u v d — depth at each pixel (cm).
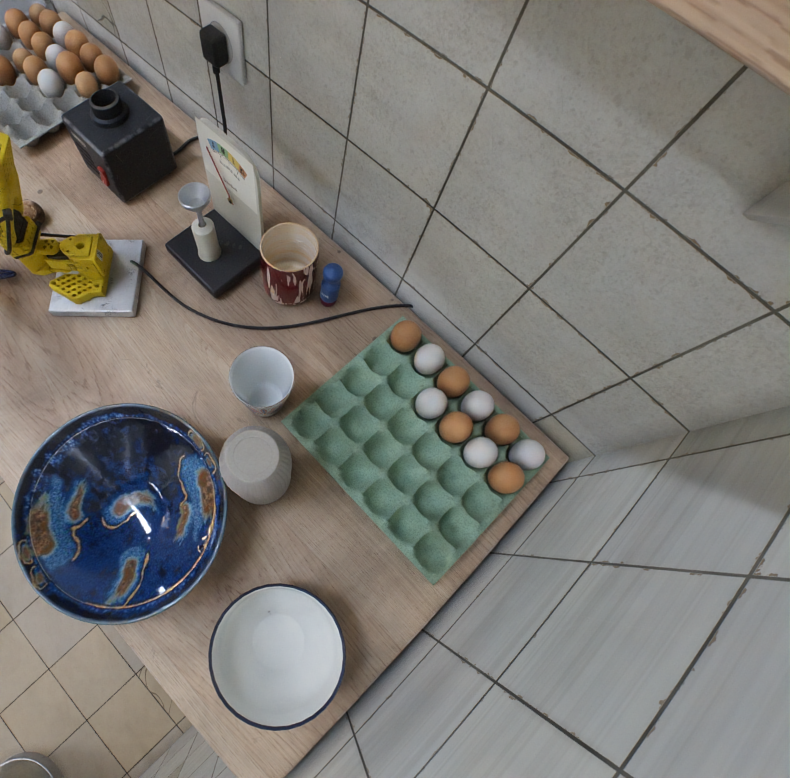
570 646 32.8
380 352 63.7
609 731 24.4
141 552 53.6
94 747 121.9
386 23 38.0
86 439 54.3
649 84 27.1
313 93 51.1
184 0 56.1
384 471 56.9
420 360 59.4
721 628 23.9
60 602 47.7
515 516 59.3
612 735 24.0
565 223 38.7
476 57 34.3
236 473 43.8
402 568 57.0
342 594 55.9
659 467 42.7
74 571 50.6
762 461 31.6
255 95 59.7
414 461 58.3
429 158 45.3
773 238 27.5
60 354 63.7
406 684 48.4
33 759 117.4
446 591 56.4
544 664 33.5
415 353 62.9
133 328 65.2
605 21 26.5
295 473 60.0
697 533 31.4
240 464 44.2
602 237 36.9
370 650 54.1
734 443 35.9
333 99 49.5
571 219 38.0
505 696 34.1
